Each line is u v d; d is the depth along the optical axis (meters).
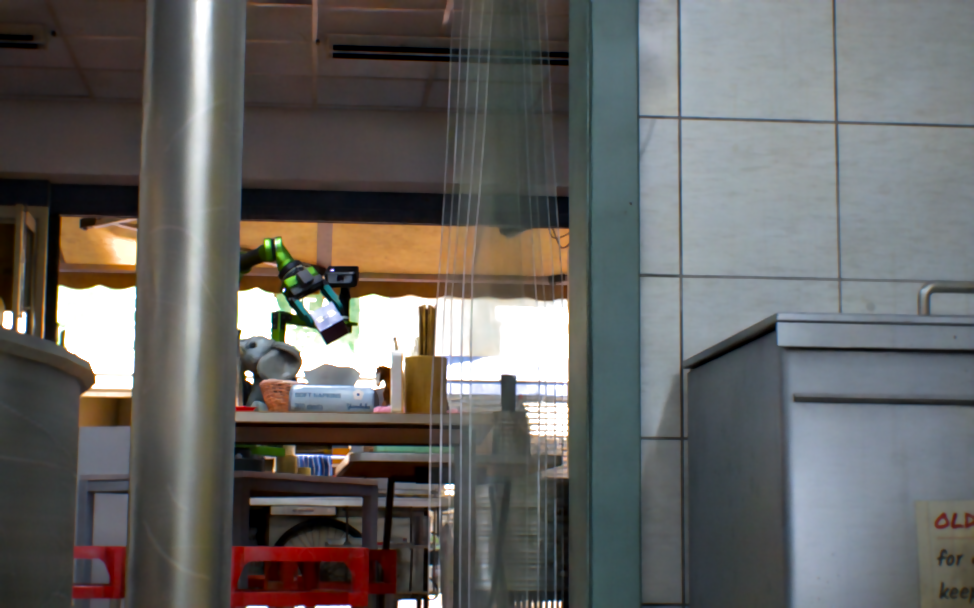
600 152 2.217
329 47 8.534
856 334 1.736
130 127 9.873
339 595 3.317
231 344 0.659
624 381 2.181
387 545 5.462
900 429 1.735
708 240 2.228
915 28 2.290
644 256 2.218
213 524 0.643
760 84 2.262
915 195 2.260
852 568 1.712
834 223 2.245
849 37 2.281
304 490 4.521
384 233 12.375
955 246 2.255
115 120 9.871
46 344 0.361
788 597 1.706
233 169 0.666
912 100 2.277
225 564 0.648
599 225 2.205
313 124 9.965
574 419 2.283
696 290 2.218
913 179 2.262
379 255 12.733
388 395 4.242
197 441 0.643
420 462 5.121
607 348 2.185
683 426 2.193
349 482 4.676
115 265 12.871
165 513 0.638
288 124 9.953
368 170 9.957
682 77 2.254
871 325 1.739
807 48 2.274
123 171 9.836
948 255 2.253
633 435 2.173
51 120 9.840
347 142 9.968
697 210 2.232
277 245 4.531
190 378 0.645
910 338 1.740
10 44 8.542
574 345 2.296
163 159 0.657
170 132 0.658
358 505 10.700
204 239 0.654
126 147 9.856
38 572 0.365
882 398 1.733
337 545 10.464
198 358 0.647
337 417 3.674
